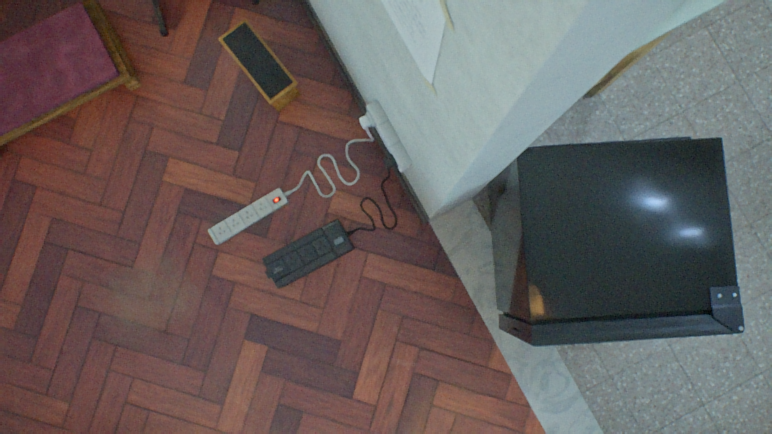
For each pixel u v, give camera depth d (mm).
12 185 2175
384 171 2180
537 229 1639
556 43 498
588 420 2113
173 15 2224
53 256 2156
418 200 2091
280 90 2048
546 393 2120
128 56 2212
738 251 2158
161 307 2142
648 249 1635
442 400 2118
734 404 2117
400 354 2130
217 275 2150
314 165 2181
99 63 2037
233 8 2226
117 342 2132
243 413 2114
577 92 858
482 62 700
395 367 2126
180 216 2167
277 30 2219
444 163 1268
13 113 2024
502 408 2116
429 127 1218
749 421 2113
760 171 2181
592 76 782
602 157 1654
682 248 1636
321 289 2147
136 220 2165
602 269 1631
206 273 2151
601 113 2197
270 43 2216
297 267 2061
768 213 2169
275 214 2167
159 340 2133
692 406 2117
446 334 2135
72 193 2173
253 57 2057
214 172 2179
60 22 2048
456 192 1511
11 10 2225
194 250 2157
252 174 2179
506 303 1937
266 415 2113
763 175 2180
